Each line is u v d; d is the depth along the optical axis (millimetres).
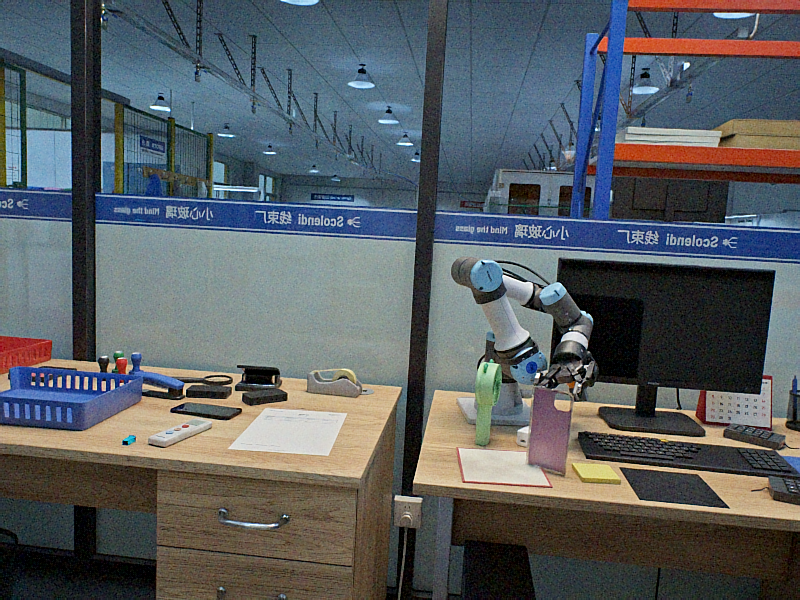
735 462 1316
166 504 1231
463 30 5507
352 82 6911
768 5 1856
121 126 5234
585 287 1591
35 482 1841
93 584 1986
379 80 7508
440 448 1337
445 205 21581
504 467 1239
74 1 1839
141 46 6599
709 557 1646
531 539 1694
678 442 1410
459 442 1383
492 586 1452
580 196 2417
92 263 1955
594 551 1679
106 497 1820
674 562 1658
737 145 1930
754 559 1634
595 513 1667
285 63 6964
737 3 1865
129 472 1804
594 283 1587
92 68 1890
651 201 3538
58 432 1305
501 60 6373
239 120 11004
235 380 1818
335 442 1338
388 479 1735
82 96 1868
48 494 1840
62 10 5570
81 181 1897
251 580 1229
